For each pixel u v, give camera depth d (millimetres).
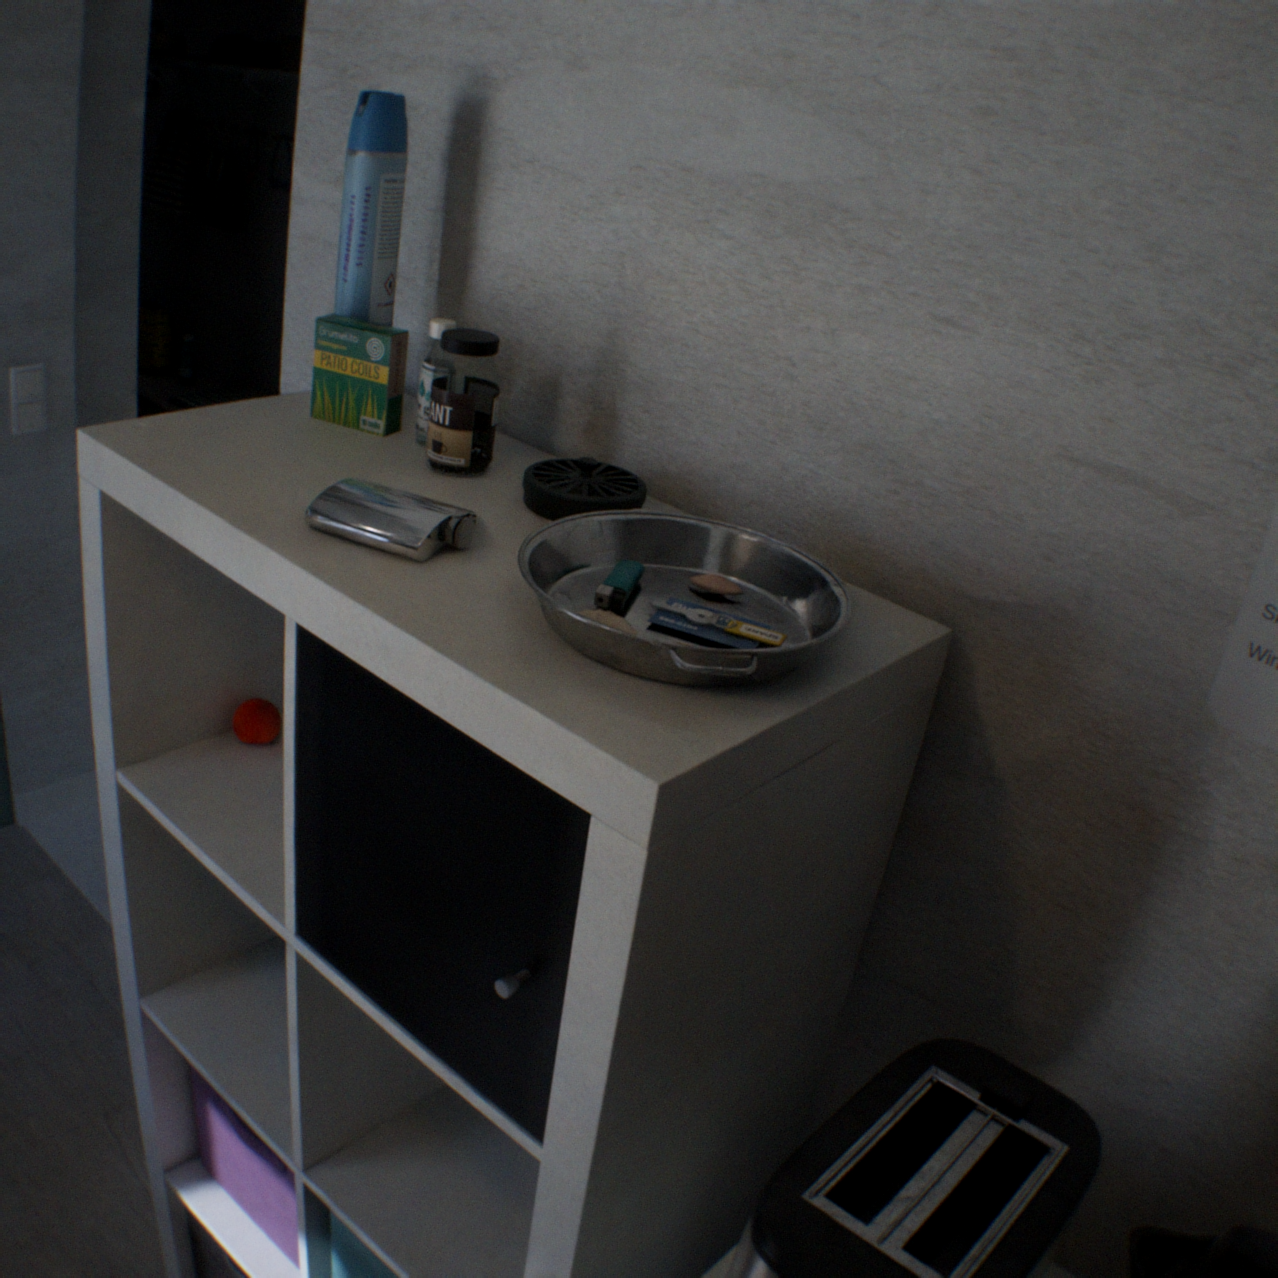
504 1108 980
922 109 956
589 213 1214
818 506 1125
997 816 1078
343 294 1296
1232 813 929
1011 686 1038
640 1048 894
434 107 1321
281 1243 1538
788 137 1045
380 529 1007
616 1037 856
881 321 1034
